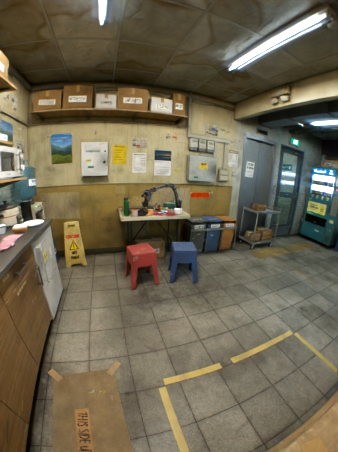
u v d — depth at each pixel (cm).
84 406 79.7
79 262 243.5
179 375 107.3
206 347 130.7
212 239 302.4
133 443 62.8
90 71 173.5
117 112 209.6
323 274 230.0
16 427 45.4
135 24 99.0
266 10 67.0
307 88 140.3
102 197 260.7
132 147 249.4
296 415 67.8
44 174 225.0
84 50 128.7
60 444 54.5
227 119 273.2
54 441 55.1
